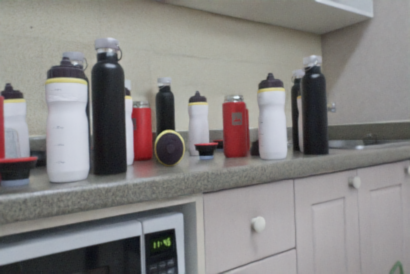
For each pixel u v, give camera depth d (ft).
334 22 5.642
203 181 2.208
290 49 5.851
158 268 2.189
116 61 2.347
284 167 2.641
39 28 3.614
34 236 1.917
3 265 1.709
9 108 2.764
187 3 4.536
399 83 5.162
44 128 3.608
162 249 2.206
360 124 5.637
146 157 3.377
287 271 2.760
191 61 4.692
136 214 2.344
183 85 4.605
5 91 2.777
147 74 4.308
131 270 2.083
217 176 2.273
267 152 2.802
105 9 4.028
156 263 2.182
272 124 2.786
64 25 3.759
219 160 2.987
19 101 2.819
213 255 2.352
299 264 2.844
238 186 2.549
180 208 2.467
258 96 2.878
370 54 5.539
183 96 4.599
